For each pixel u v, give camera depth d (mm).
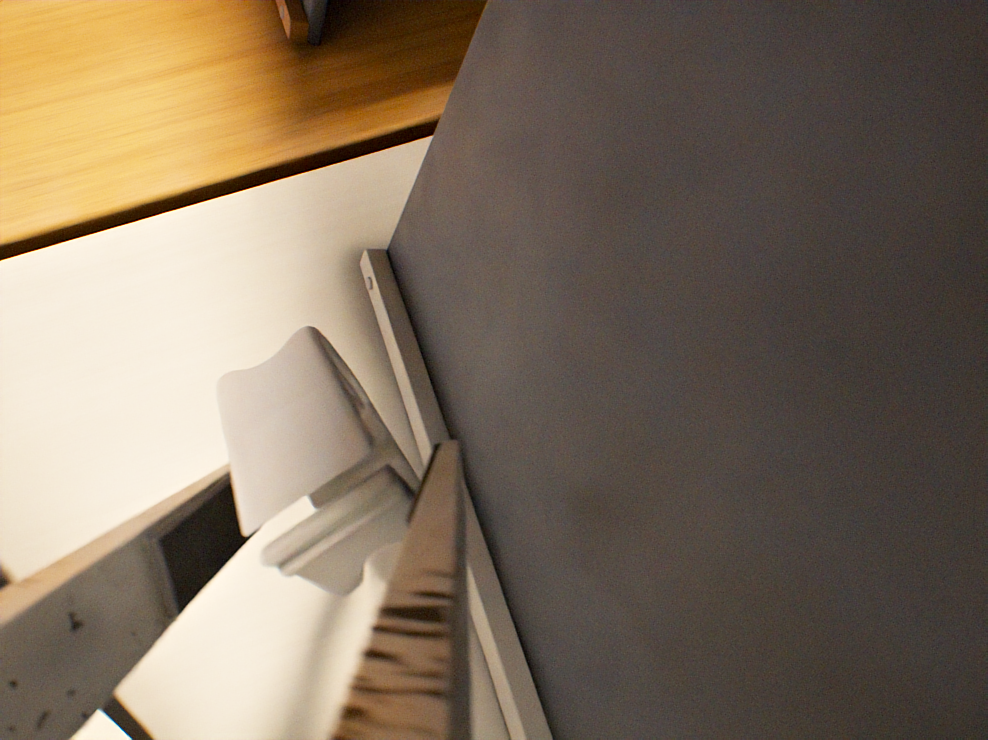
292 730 174
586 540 131
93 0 287
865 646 77
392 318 204
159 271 231
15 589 61
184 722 174
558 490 138
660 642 114
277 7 286
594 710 140
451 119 156
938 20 60
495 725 174
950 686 69
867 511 74
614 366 113
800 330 78
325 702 176
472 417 175
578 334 122
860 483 74
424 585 54
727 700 101
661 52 91
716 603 99
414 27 281
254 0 287
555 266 125
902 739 75
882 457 71
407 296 207
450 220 167
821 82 71
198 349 219
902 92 63
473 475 181
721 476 94
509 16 125
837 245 72
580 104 110
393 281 212
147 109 262
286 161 253
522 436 150
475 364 167
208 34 279
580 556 134
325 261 233
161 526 79
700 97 86
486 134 142
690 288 93
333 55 274
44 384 214
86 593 65
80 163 250
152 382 214
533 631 162
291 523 196
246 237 237
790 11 73
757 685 94
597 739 141
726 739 102
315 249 235
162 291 228
